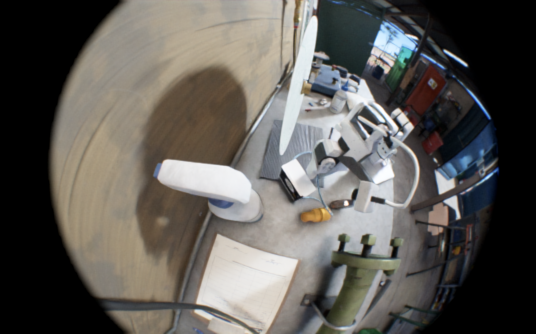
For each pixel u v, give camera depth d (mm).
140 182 99
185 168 95
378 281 199
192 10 51
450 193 439
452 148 1151
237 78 226
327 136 432
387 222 291
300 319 167
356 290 122
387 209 311
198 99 157
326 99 542
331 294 204
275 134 419
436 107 1513
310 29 95
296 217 309
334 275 233
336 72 608
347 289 135
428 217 972
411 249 809
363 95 616
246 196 116
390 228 280
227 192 93
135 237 86
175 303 72
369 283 121
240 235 284
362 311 149
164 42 58
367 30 870
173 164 95
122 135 64
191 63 111
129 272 54
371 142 125
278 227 297
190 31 75
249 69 251
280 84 512
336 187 347
